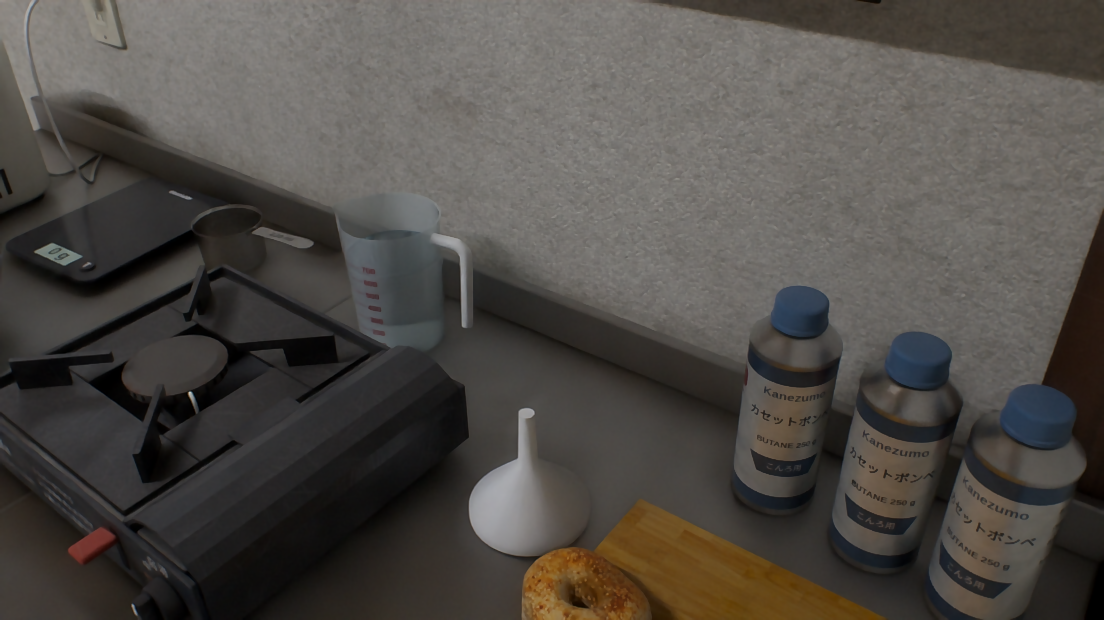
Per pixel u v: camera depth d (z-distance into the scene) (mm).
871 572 714
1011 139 636
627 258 893
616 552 735
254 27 1067
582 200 893
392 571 725
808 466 740
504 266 1002
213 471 690
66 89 1402
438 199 1016
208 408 782
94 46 1296
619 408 881
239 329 876
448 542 748
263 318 891
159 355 823
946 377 634
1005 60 616
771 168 756
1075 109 604
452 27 889
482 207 980
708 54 742
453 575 720
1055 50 596
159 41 1195
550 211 924
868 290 755
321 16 991
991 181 657
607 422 865
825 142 718
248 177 1190
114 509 693
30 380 802
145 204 1203
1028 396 591
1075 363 676
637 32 771
